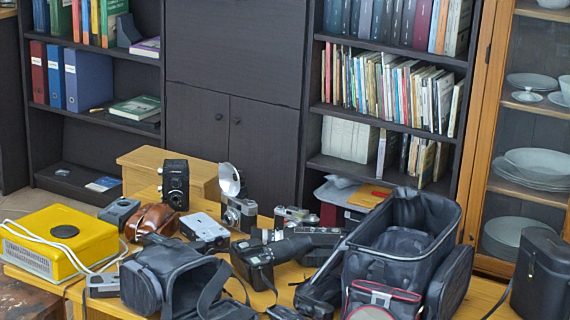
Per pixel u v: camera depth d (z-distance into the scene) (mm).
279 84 3465
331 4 3328
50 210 2885
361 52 3429
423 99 3228
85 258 2728
